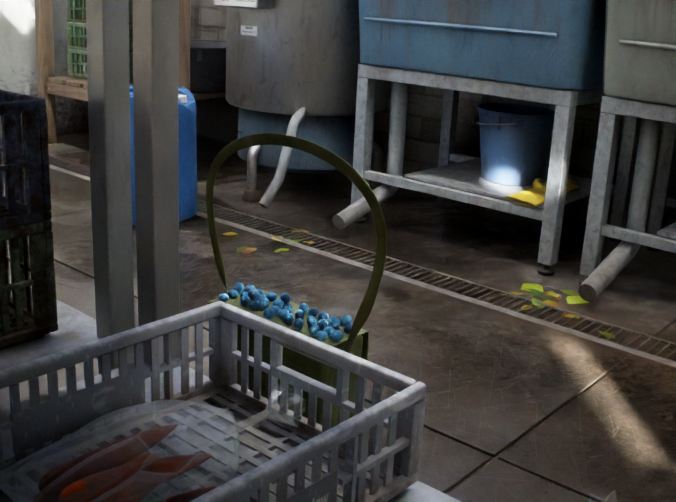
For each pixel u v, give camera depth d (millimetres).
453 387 1528
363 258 2223
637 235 1974
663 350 1718
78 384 1020
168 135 1002
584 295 1908
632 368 1634
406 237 2440
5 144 1033
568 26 1961
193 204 2493
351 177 1043
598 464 1287
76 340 1144
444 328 1795
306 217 2596
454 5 2149
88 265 2082
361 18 2371
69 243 2245
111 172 1071
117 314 1130
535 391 1523
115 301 1123
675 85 1817
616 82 1910
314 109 2600
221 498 612
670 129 2311
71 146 3526
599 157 1994
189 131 2410
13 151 1118
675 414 1452
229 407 957
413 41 2265
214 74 3087
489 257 2290
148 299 1055
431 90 2986
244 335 955
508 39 2070
